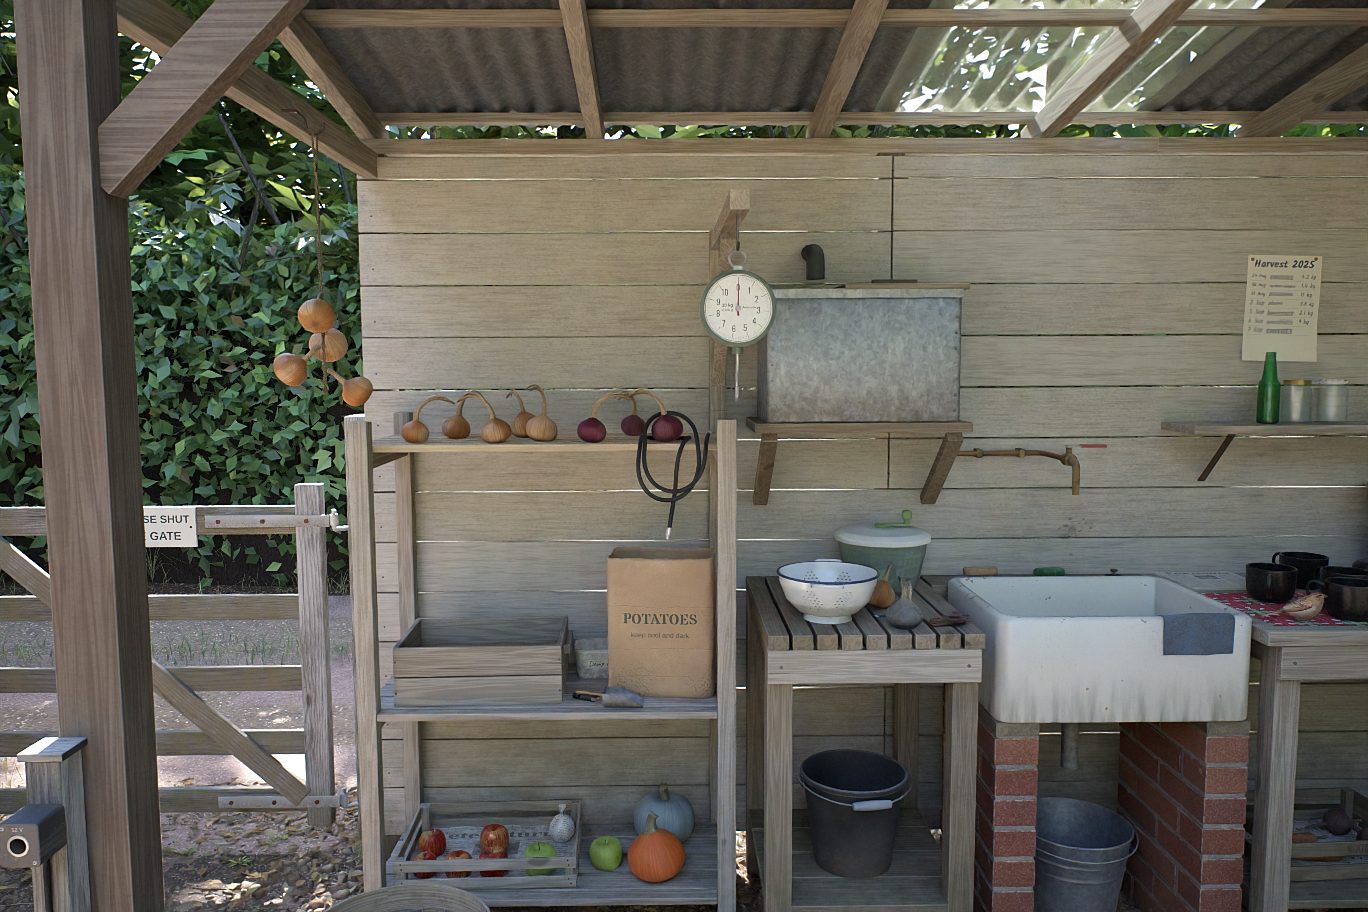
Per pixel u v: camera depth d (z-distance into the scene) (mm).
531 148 2799
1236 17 2280
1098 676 2328
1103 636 2320
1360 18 2284
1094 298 2837
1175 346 2853
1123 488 2890
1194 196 2815
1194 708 2338
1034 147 2815
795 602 2368
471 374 2836
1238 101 2847
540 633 2806
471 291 2815
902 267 2823
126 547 1425
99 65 1363
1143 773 2678
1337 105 2880
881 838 2475
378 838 2490
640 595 2553
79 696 1407
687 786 2955
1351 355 2861
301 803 3051
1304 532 2907
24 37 1325
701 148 2804
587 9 2263
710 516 2834
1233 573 2868
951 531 2895
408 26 2297
